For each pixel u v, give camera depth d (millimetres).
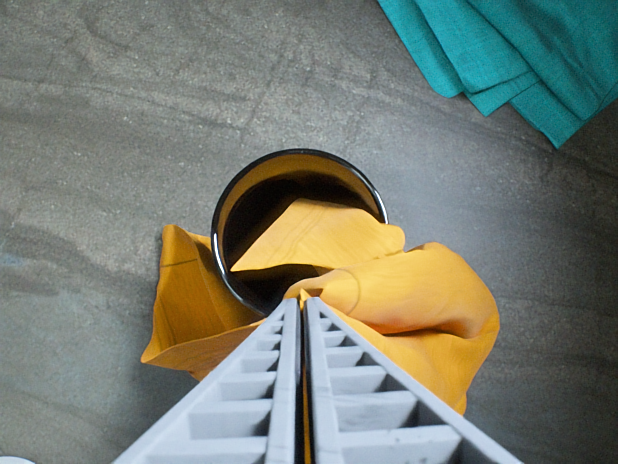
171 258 296
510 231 309
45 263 306
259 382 84
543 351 295
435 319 227
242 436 72
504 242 308
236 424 72
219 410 72
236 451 59
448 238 309
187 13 340
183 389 291
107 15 341
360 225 204
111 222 311
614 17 319
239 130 323
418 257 200
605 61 321
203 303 296
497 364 293
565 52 316
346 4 341
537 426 286
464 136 322
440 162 318
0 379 291
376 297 186
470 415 288
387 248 196
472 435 59
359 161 318
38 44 336
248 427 72
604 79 320
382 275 189
